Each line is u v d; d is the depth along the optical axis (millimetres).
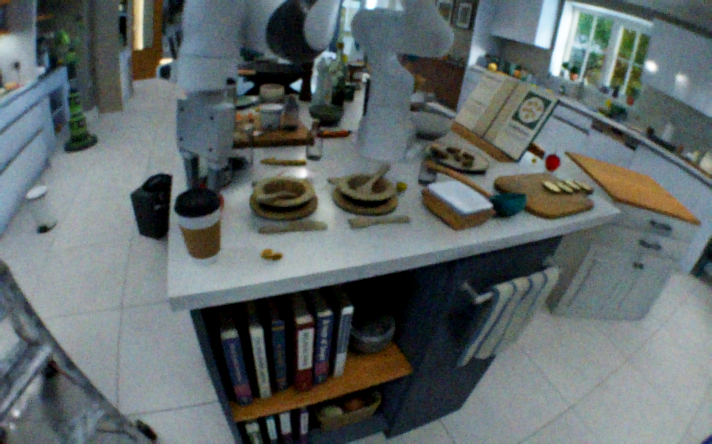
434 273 743
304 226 600
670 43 2214
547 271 771
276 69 1645
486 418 1266
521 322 821
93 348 1231
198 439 1042
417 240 622
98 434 929
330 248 570
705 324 1827
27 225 1794
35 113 2103
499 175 951
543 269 864
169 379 1217
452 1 5398
